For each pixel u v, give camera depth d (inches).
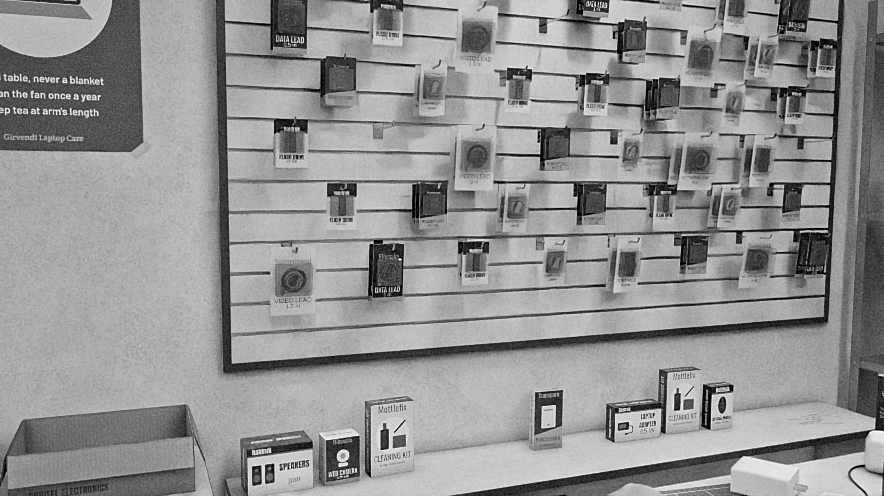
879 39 99.51
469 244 80.50
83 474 60.78
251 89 74.85
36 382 70.87
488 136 80.36
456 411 86.66
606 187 85.97
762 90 97.53
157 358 74.56
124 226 72.49
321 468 77.12
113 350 73.06
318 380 80.57
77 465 60.77
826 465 49.75
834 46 96.41
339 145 78.45
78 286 71.49
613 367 93.84
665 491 45.20
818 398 106.65
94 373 72.62
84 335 72.02
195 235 74.89
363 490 75.15
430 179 82.33
